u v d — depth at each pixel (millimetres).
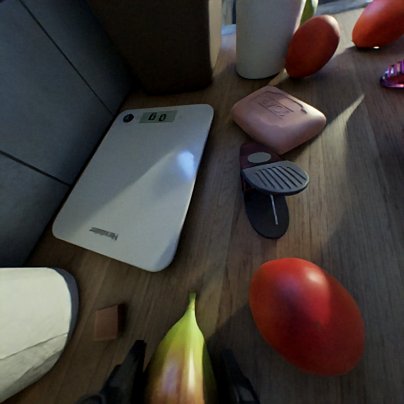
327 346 64
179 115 207
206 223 151
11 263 173
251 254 129
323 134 160
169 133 196
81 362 126
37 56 171
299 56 174
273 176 99
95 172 201
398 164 130
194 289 129
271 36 178
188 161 168
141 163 186
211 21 199
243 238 136
